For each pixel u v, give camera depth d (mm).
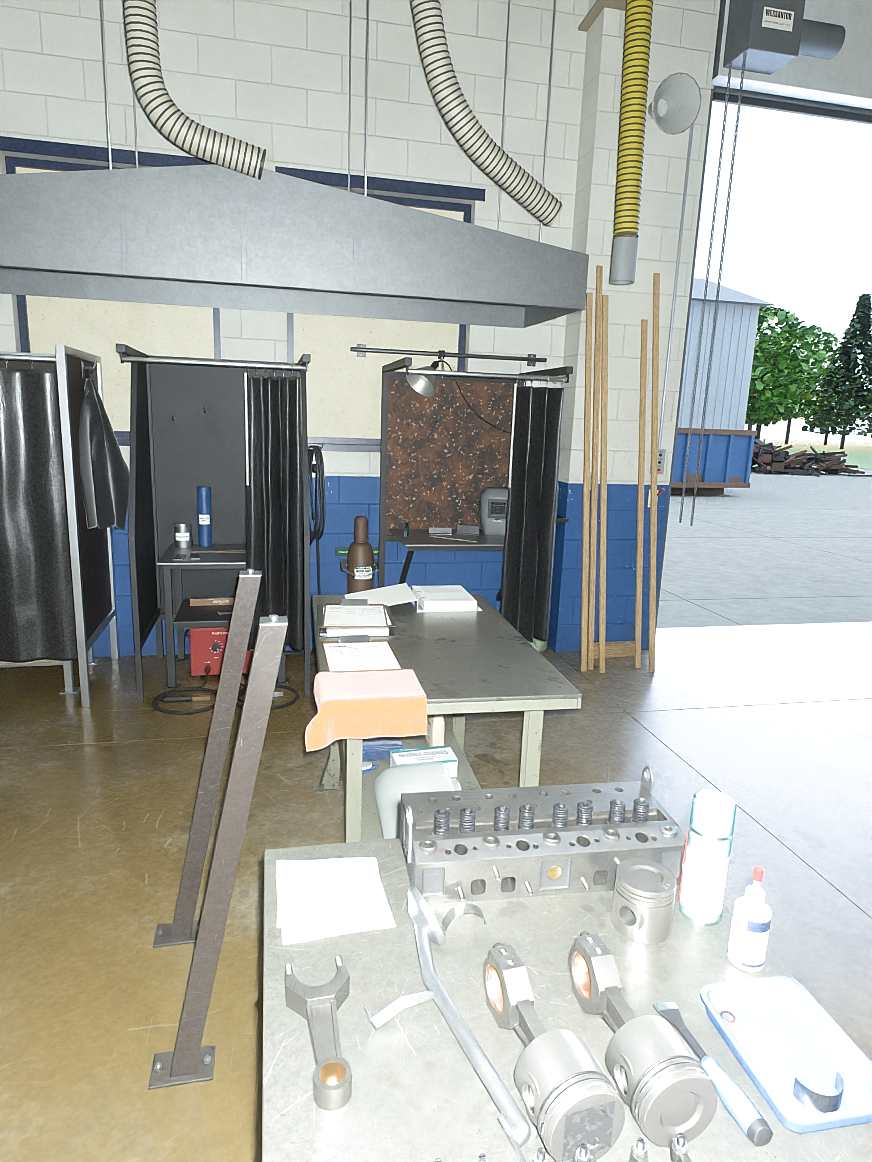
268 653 1604
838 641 5741
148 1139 1639
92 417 4027
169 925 2307
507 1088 855
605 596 4785
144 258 3427
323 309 4575
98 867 2596
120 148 4161
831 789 3361
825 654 5394
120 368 4514
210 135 3153
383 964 1040
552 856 1189
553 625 5229
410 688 2095
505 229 4720
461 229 3708
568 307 3895
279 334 4563
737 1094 829
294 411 3848
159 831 2830
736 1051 898
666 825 1261
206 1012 1767
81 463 3909
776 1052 914
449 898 1174
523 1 4447
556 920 1146
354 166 4445
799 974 2210
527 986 916
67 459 3671
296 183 3497
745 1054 877
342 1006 964
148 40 2998
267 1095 835
